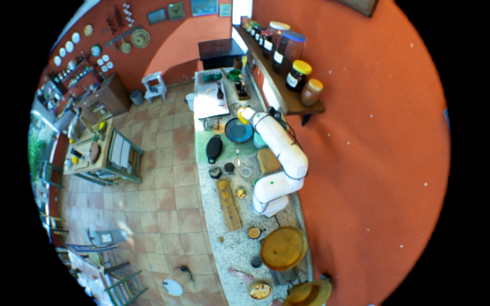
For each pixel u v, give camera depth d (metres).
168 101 2.322
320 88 0.355
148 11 0.950
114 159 1.055
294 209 0.792
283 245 0.545
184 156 1.871
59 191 1.080
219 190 0.791
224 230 0.723
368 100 0.249
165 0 0.905
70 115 1.308
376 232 0.211
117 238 1.038
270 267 0.473
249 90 1.226
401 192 0.153
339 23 0.224
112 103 1.805
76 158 0.739
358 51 0.218
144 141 1.936
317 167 0.565
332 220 0.454
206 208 0.776
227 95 1.182
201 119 1.055
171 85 2.460
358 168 0.326
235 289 0.533
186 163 1.830
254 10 0.755
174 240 1.355
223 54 1.397
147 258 1.157
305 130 0.624
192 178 1.744
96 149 0.823
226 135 0.934
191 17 1.324
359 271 0.214
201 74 1.319
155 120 2.123
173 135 2.009
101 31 0.747
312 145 0.586
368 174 0.283
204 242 1.389
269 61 0.566
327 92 0.416
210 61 1.433
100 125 0.953
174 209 1.542
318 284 0.337
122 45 1.211
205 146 0.955
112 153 1.033
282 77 0.511
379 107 0.217
